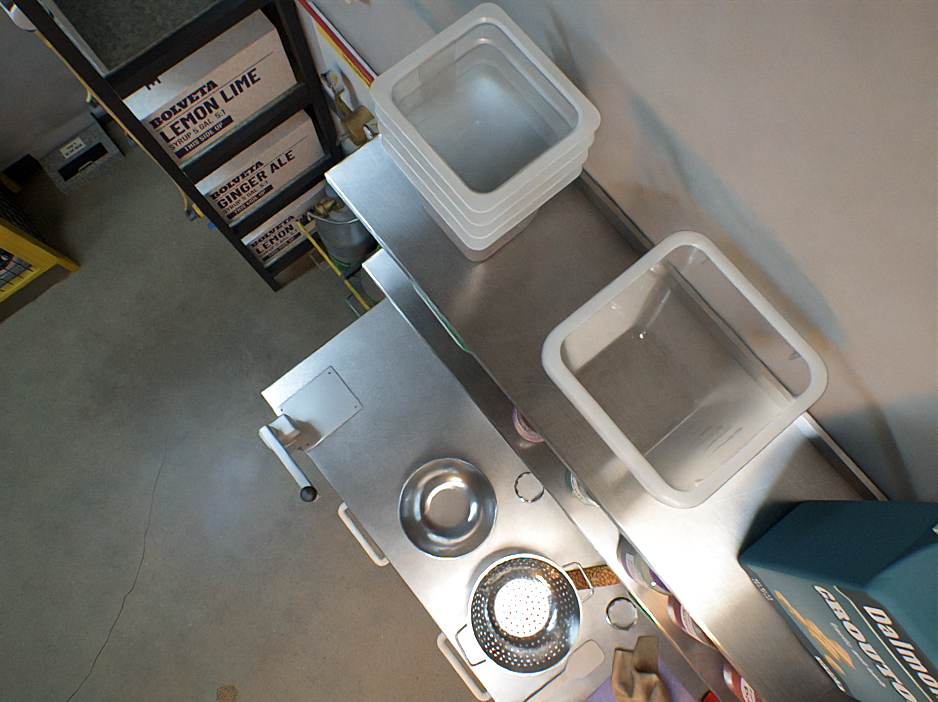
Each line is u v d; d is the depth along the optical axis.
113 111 1.352
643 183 0.765
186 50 1.352
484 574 1.409
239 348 2.532
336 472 1.551
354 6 1.162
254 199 2.033
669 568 0.783
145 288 2.580
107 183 2.672
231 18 1.363
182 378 2.506
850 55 0.447
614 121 0.731
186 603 2.338
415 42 1.044
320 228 2.083
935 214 0.474
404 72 0.645
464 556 1.437
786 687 0.756
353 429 1.572
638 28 0.601
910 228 0.499
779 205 0.601
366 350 1.613
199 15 1.343
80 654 2.301
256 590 2.348
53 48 1.275
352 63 1.340
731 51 0.530
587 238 0.869
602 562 1.511
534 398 0.824
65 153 2.640
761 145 0.570
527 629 1.467
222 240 2.623
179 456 2.445
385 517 1.530
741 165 0.608
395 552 1.514
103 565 2.363
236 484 2.425
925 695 0.565
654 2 0.564
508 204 0.649
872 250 0.545
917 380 0.603
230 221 2.042
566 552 1.516
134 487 2.421
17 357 2.520
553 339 0.650
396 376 1.600
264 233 2.240
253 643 2.311
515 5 0.742
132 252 2.611
